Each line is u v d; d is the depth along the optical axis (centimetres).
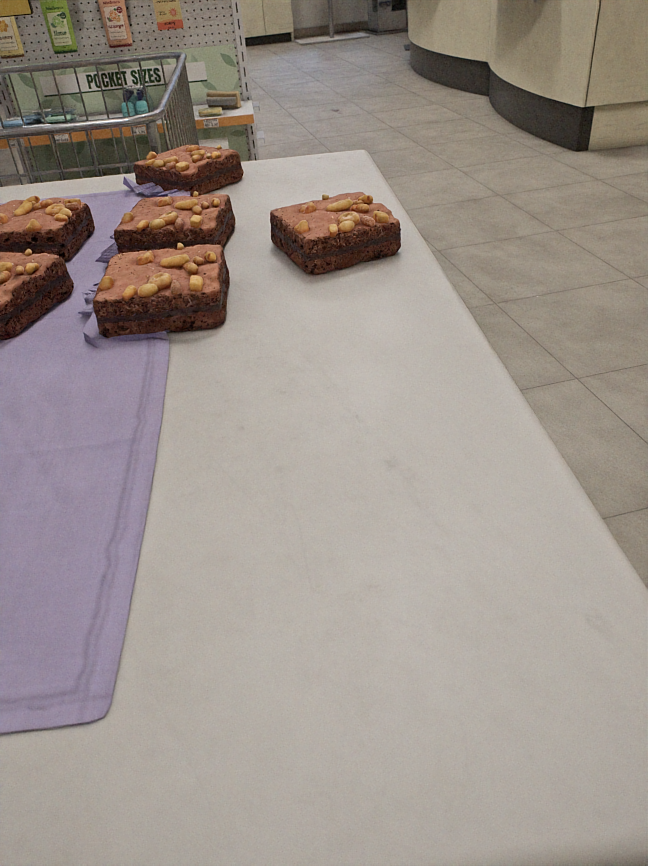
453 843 14.9
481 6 413.9
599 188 278.4
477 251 234.9
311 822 15.5
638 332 182.5
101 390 31.2
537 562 21.2
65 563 22.5
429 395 29.1
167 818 15.8
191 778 16.5
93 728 17.7
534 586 20.4
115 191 56.9
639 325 185.5
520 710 17.3
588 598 19.9
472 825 15.2
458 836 15.0
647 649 18.4
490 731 16.9
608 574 20.6
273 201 52.0
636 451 142.9
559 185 285.1
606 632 19.0
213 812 15.8
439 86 475.4
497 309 199.1
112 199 55.1
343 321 35.2
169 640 19.8
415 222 262.1
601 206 261.4
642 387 161.6
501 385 29.3
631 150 318.2
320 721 17.4
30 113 235.8
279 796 16.0
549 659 18.4
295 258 41.3
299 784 16.2
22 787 16.6
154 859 15.1
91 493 25.3
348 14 761.7
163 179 54.2
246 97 253.5
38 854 15.3
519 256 228.8
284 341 33.9
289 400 29.6
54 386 31.8
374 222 39.9
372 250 40.8
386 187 52.8
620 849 14.7
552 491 23.7
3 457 27.5
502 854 14.7
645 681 17.7
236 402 29.7
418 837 15.1
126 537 23.3
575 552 21.4
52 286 38.5
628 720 16.9
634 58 299.3
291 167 59.2
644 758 16.1
